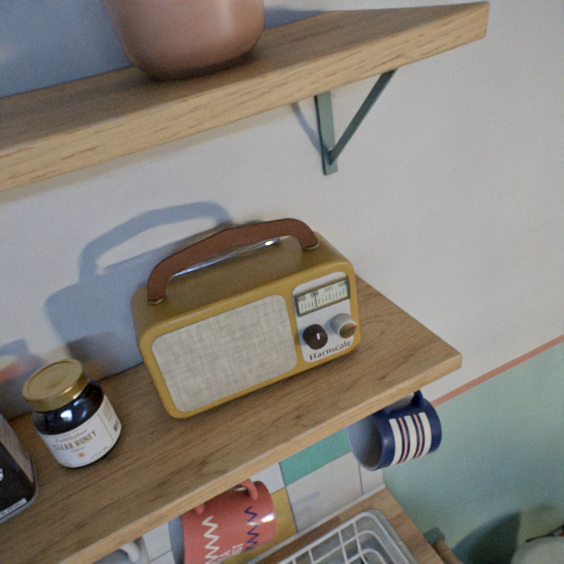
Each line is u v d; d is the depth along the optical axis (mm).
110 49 452
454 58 608
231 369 498
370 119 598
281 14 500
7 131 299
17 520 463
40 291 527
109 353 597
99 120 278
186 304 463
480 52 620
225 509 525
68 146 274
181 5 302
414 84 601
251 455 469
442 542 977
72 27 434
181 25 309
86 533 436
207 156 534
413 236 719
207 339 469
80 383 464
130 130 283
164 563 812
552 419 1181
